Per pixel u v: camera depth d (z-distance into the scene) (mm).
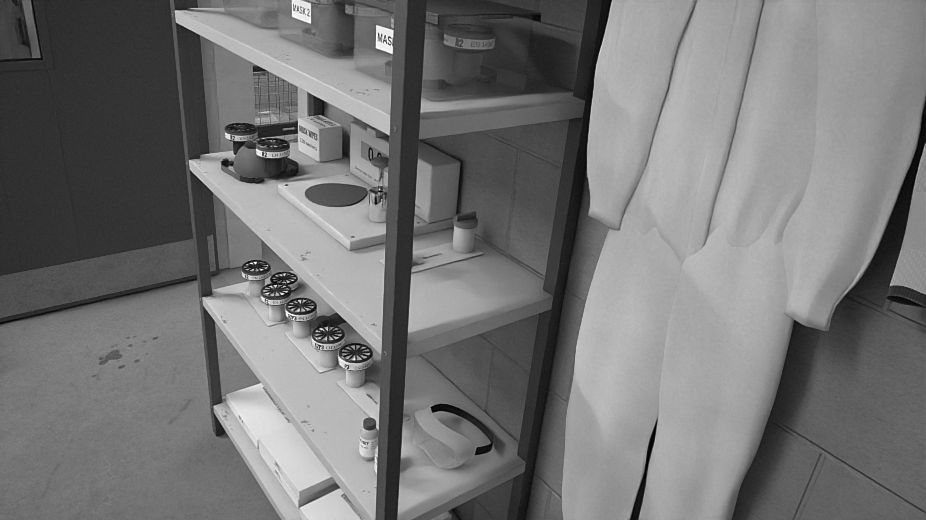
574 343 1296
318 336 1640
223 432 2159
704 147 890
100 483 1941
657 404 1078
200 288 1915
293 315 1728
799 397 950
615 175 1021
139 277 2829
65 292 2674
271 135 3396
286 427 1943
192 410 2247
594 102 1020
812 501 967
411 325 1139
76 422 2151
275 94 4370
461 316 1177
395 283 1018
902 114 711
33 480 1929
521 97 1085
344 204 1501
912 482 850
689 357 986
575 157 1146
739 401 940
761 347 892
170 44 2538
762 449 1015
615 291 1087
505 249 1403
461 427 1528
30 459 1998
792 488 988
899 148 725
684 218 945
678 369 1010
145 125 2602
